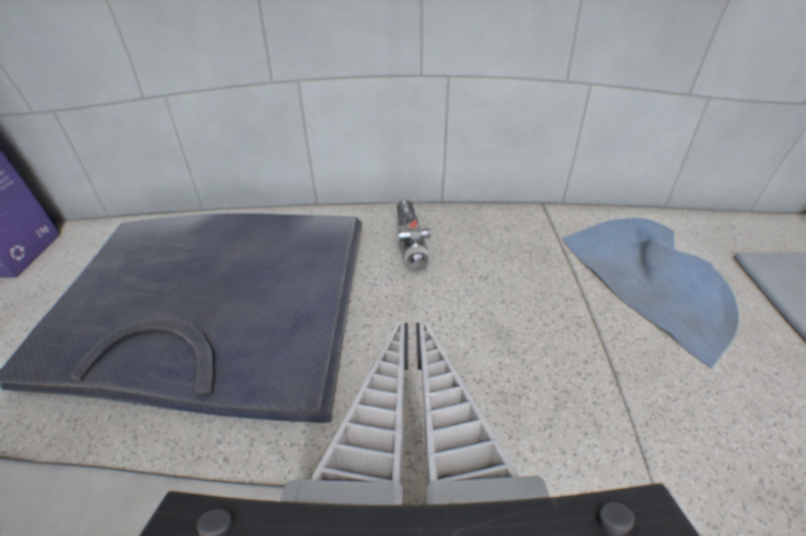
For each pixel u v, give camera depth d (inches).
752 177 17.36
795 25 12.75
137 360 11.33
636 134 16.19
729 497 8.83
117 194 18.07
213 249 15.30
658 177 17.66
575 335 13.09
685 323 13.08
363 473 4.10
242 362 11.60
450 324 13.56
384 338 13.18
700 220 18.08
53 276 15.64
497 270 15.46
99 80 14.15
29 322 13.62
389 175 17.91
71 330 12.31
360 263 15.85
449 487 3.33
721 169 17.14
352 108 15.72
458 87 15.12
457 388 5.15
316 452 10.36
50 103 14.65
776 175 17.22
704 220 18.09
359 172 17.79
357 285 14.96
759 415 10.44
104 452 10.00
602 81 14.66
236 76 14.55
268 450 10.36
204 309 13.06
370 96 15.38
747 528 8.28
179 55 13.77
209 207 18.87
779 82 14.15
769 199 18.23
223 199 18.58
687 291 13.91
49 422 10.58
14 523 8.35
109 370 10.99
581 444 10.30
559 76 14.64
